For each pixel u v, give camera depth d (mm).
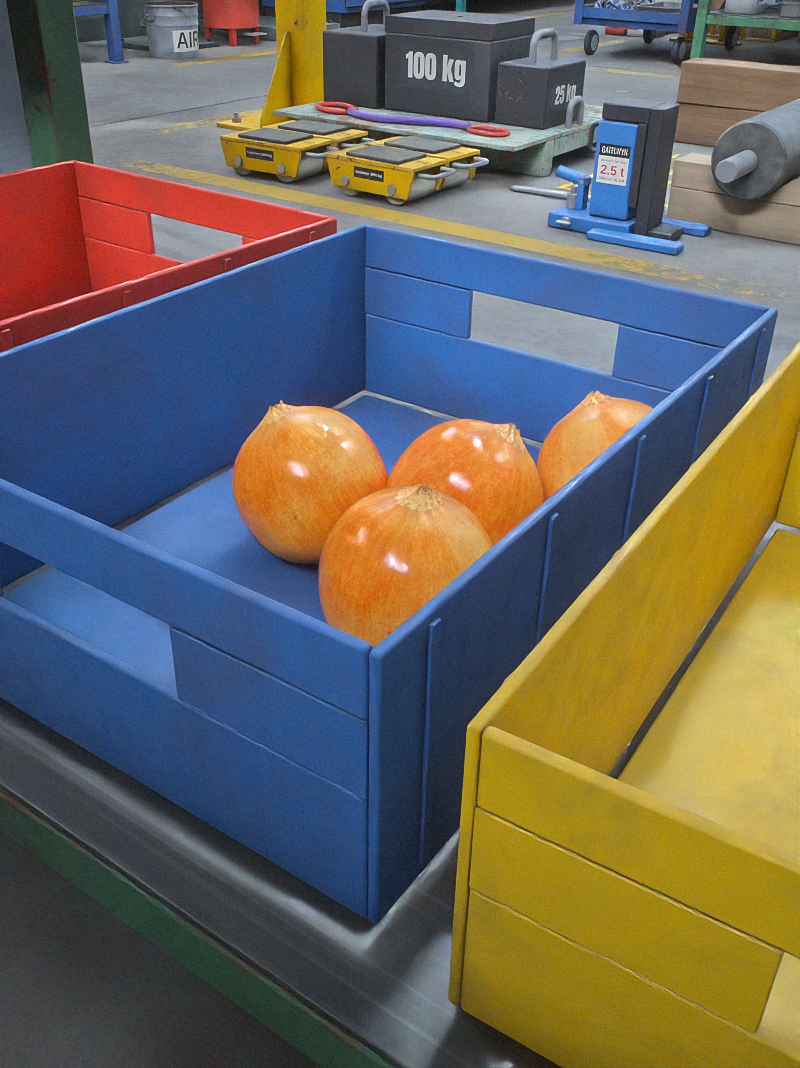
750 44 4802
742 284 1736
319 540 550
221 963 395
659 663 469
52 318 580
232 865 420
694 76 2674
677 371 644
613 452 436
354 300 752
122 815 442
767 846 253
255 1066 559
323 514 542
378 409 772
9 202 860
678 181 2024
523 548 384
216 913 400
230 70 3803
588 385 684
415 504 465
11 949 619
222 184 2283
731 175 1801
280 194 2214
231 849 428
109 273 929
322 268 709
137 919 425
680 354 638
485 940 328
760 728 478
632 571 378
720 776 451
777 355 1462
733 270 1802
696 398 512
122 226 892
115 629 535
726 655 524
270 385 702
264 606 338
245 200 792
